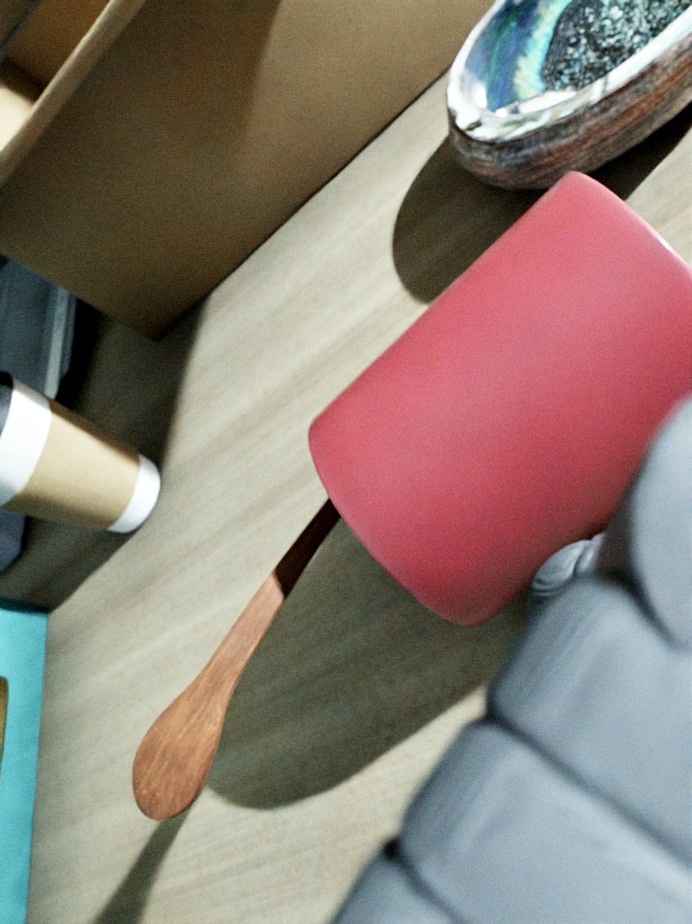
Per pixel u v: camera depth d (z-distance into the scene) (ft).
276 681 0.928
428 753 0.746
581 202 0.523
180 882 0.914
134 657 1.157
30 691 1.287
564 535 0.570
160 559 1.207
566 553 0.273
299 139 1.199
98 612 1.279
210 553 1.120
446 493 0.553
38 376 1.732
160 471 1.310
